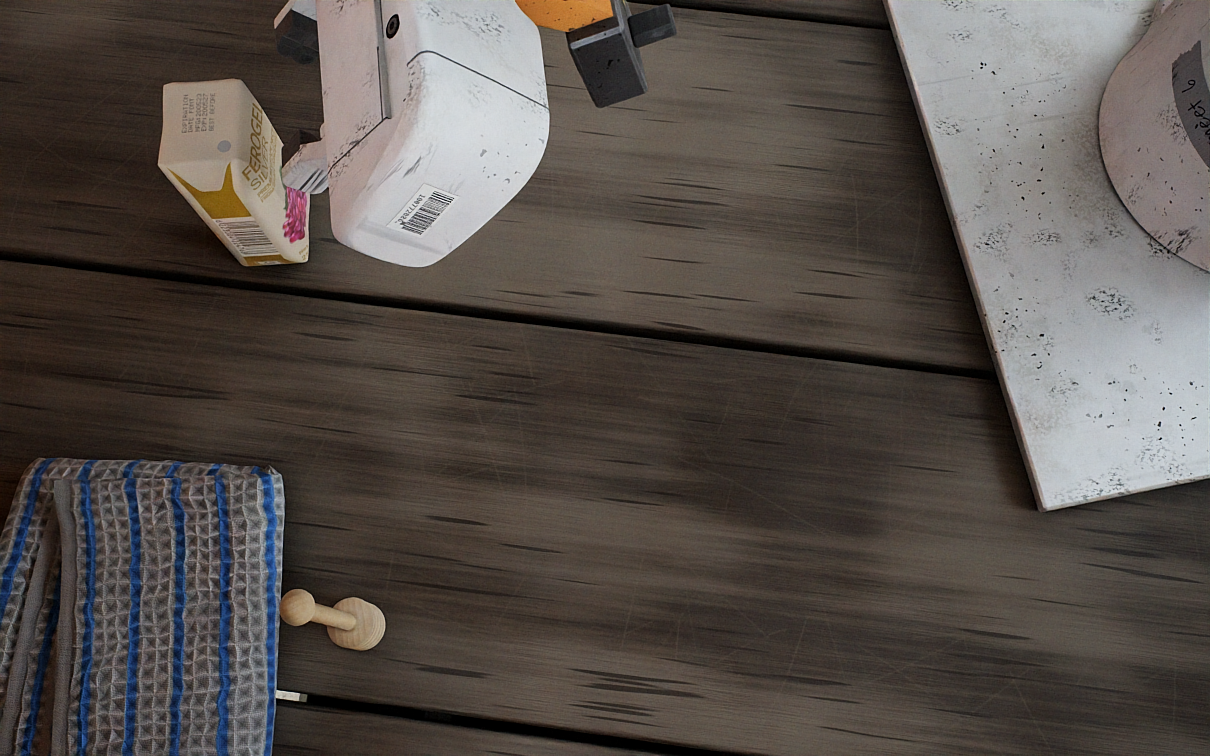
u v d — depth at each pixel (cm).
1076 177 52.0
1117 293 50.2
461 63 32.4
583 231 52.3
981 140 52.6
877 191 52.8
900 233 52.2
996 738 45.2
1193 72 46.2
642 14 41.7
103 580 45.6
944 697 45.8
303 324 51.0
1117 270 50.5
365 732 45.5
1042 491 47.4
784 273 51.6
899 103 54.3
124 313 51.2
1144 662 46.1
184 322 51.1
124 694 44.2
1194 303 50.0
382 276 51.7
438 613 47.0
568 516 48.2
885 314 50.9
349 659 46.4
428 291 51.5
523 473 48.8
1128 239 51.0
